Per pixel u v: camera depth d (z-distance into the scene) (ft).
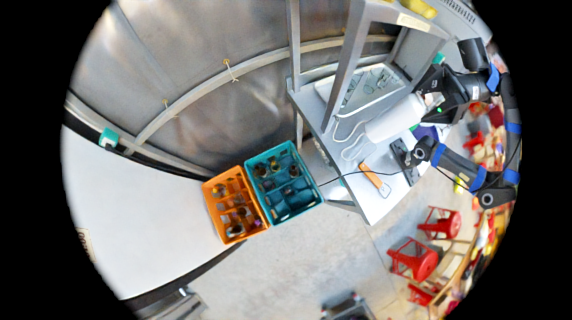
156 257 0.699
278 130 3.269
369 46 1.856
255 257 3.191
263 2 0.800
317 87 1.713
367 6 0.298
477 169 0.369
